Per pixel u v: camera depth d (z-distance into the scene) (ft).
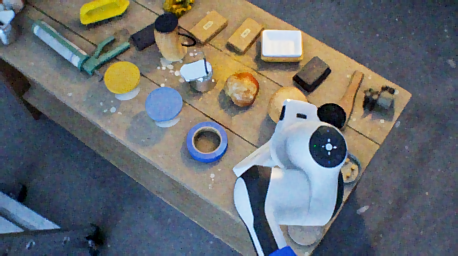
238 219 4.971
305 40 5.710
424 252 7.414
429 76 8.550
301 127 3.172
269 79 5.551
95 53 5.650
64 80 5.638
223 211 5.061
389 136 8.156
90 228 7.354
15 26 5.864
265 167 3.161
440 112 8.283
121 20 5.916
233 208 5.008
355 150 5.187
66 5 6.042
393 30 8.930
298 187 3.103
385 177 7.894
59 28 5.917
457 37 8.837
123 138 5.338
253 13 5.876
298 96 5.070
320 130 3.047
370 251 7.462
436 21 8.980
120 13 5.830
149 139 5.323
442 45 8.781
